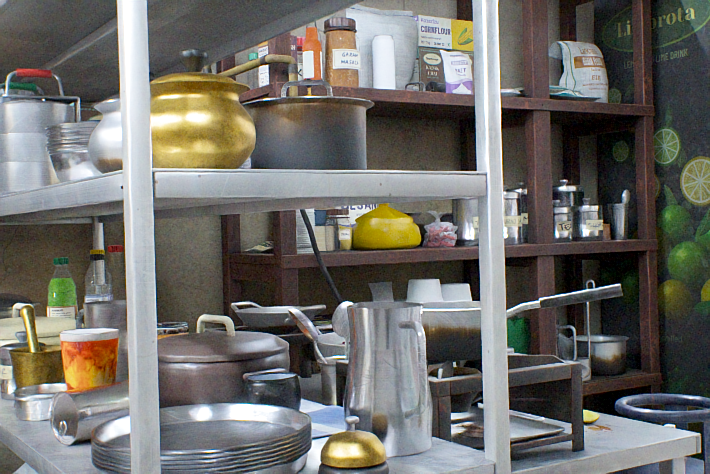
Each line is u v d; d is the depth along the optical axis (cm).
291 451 110.3
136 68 93.2
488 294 117.1
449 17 329.8
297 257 250.9
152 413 93.7
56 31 170.9
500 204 117.5
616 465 155.9
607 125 338.3
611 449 156.8
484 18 116.5
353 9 285.0
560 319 356.0
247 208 178.2
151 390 93.7
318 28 302.2
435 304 169.2
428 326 154.6
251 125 107.8
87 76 219.5
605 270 353.3
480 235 118.1
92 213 175.8
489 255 116.8
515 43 345.6
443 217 307.3
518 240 297.1
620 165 345.8
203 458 104.3
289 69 245.2
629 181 342.4
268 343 152.8
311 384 230.7
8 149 156.1
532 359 158.0
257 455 106.8
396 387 120.3
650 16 324.8
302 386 228.2
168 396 147.9
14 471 252.2
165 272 274.6
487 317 117.4
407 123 320.1
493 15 117.1
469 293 294.2
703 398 221.3
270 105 127.5
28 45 182.7
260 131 129.1
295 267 250.6
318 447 126.9
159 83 103.8
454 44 312.4
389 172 109.0
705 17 313.2
